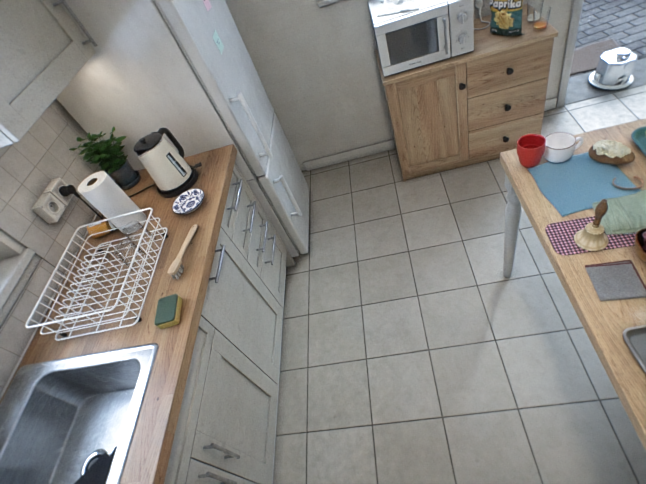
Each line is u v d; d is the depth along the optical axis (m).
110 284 1.355
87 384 1.236
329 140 2.771
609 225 1.107
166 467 0.924
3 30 1.076
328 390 1.830
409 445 1.587
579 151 1.323
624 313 0.956
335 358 1.922
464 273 2.015
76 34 1.332
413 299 2.005
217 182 1.567
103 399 1.263
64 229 1.504
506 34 1.950
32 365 1.209
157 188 1.628
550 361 1.635
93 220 1.650
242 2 2.091
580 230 1.121
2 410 1.131
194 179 1.605
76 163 1.627
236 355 1.442
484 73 2.011
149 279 1.313
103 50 1.427
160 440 0.933
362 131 2.722
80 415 1.250
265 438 1.547
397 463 1.559
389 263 2.193
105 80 1.513
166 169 1.515
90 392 1.277
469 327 1.827
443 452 1.538
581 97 2.603
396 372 1.791
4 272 1.285
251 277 1.715
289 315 2.164
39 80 1.147
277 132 2.244
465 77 2.025
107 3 1.312
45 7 1.235
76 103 1.583
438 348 1.808
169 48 1.428
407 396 1.711
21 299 1.287
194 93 1.563
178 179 1.557
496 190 2.306
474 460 1.492
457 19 1.825
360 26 2.198
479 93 2.095
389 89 2.065
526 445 1.475
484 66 1.983
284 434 1.761
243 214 1.792
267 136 2.042
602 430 1.437
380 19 1.876
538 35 1.883
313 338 2.028
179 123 1.664
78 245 1.552
